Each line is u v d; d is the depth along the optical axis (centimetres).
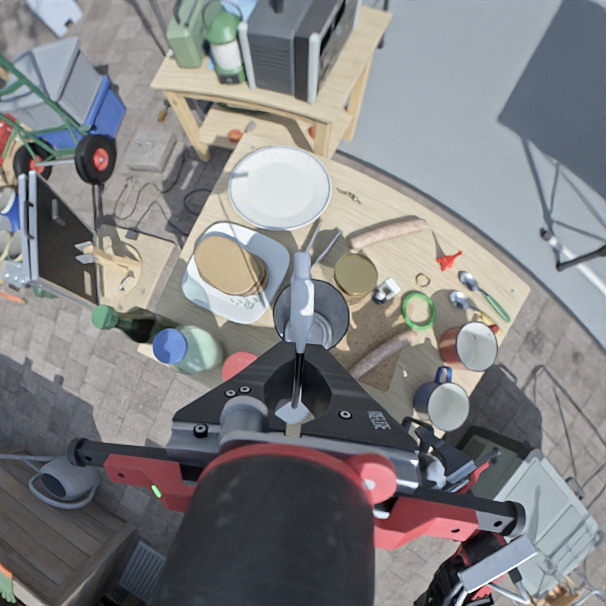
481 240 62.6
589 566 79.4
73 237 89.0
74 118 70.7
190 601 5.1
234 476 6.8
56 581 125.2
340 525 5.5
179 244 109.7
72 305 138.7
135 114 83.1
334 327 44.2
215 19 24.7
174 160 91.4
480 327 31.8
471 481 27.6
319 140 50.0
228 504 6.3
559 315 58.1
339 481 6.2
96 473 171.1
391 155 61.7
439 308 37.5
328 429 9.1
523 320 67.1
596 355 54.6
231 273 45.8
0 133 81.5
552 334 62.5
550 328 62.1
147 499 168.6
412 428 48.0
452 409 41.8
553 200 41.1
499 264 28.7
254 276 44.7
